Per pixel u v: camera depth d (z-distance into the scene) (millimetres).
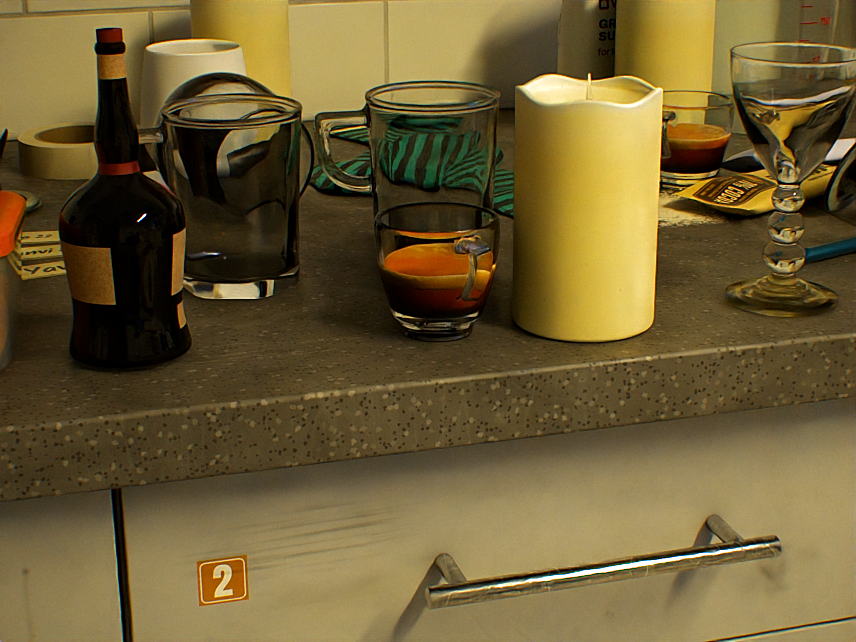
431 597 813
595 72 1280
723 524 887
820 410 900
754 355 828
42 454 733
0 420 732
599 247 810
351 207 1092
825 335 839
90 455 740
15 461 730
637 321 834
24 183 1162
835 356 843
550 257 818
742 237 1018
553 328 829
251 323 861
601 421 814
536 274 827
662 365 814
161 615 820
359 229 1039
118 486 749
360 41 1361
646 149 806
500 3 1387
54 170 1171
